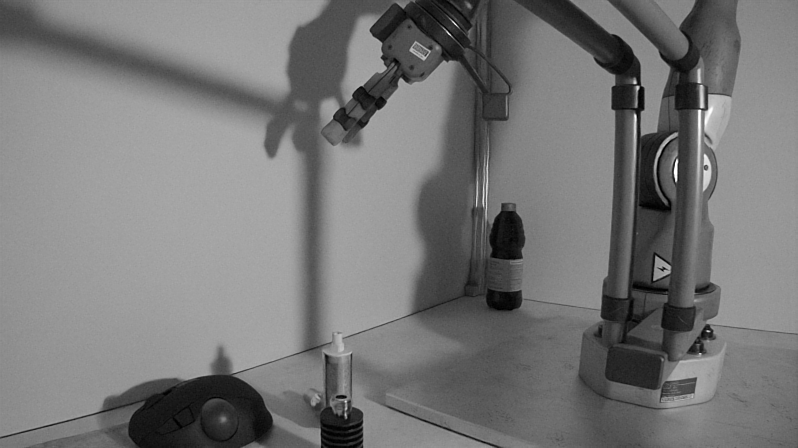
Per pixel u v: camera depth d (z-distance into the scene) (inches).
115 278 16.87
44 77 14.15
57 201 14.97
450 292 35.05
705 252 17.18
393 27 18.43
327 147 24.87
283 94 22.42
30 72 13.73
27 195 14.10
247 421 15.59
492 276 32.78
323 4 23.78
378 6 26.95
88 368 16.04
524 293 35.54
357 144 26.55
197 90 18.98
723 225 27.48
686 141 11.90
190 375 19.55
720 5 17.18
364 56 26.42
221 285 20.60
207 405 14.70
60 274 15.18
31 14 13.43
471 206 36.44
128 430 14.29
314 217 24.55
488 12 35.23
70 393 15.44
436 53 17.86
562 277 33.85
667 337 12.48
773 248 25.68
